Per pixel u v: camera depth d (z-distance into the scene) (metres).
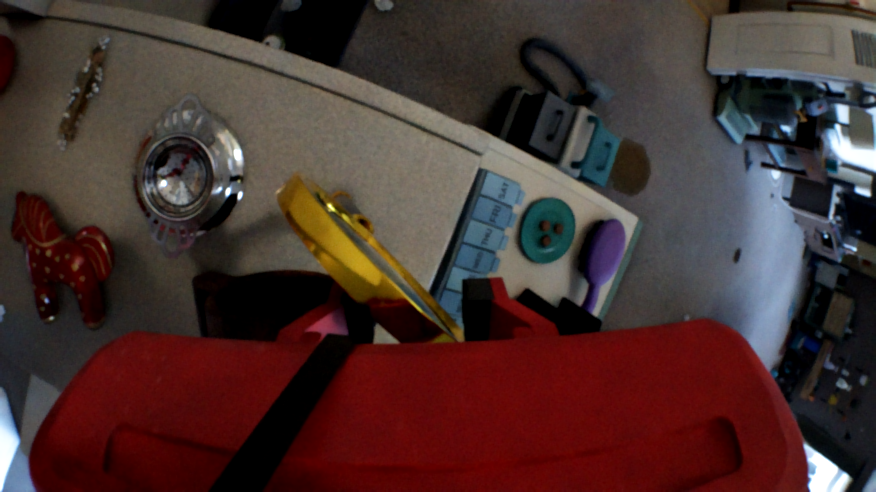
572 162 1.145
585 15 1.313
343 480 0.065
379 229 0.357
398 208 0.357
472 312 0.133
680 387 0.076
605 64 1.396
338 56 0.784
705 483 0.052
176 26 0.251
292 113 0.308
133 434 0.067
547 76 1.302
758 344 2.630
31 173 0.229
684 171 1.685
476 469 0.067
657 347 0.090
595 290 0.540
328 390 0.084
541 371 0.087
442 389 0.084
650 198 1.646
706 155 1.720
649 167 1.597
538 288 0.552
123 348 0.090
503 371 0.088
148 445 0.065
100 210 0.270
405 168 0.349
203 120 0.264
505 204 0.501
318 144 0.321
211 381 0.084
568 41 1.324
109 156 0.261
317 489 0.063
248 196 0.315
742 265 2.122
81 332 0.286
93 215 0.268
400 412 0.078
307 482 0.064
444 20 1.179
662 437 0.067
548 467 0.066
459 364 0.091
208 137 0.269
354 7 1.011
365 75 1.162
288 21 1.035
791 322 2.941
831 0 0.764
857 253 1.923
